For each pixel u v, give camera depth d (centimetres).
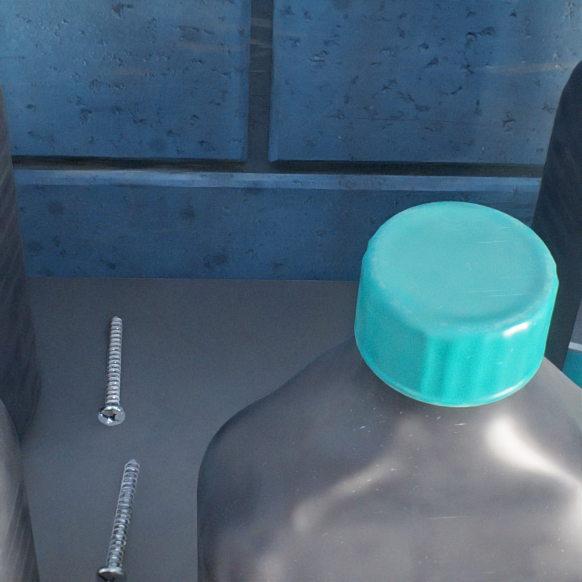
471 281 29.2
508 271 29.4
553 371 33.6
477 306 28.8
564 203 47.1
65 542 52.1
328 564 32.3
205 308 60.1
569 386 34.1
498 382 29.4
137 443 55.3
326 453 31.6
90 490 53.7
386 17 52.6
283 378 57.7
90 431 55.6
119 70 54.1
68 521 52.8
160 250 60.8
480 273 29.4
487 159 57.5
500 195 58.9
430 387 29.4
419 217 30.4
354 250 61.0
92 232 60.0
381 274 29.2
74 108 55.3
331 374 32.4
